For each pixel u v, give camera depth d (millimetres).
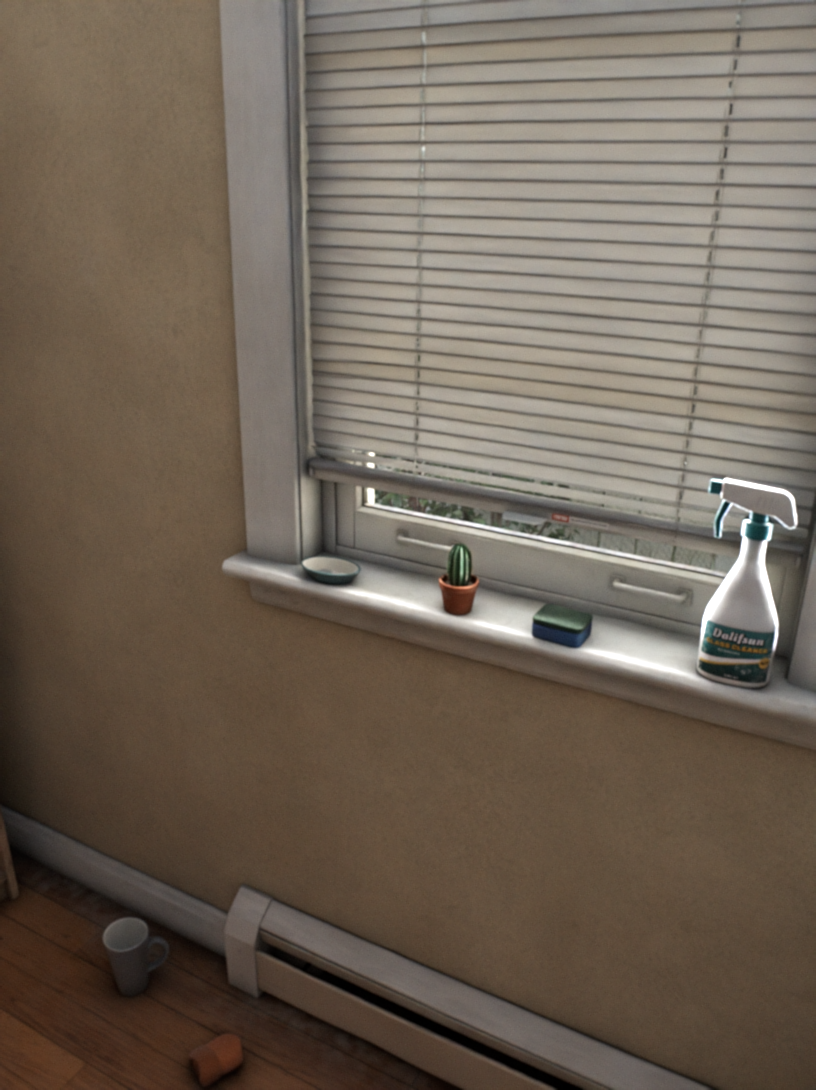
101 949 1797
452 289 1125
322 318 1234
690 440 1042
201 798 1677
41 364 1501
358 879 1539
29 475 1611
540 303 1078
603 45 949
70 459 1543
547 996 1416
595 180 997
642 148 965
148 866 1841
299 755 1507
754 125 905
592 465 1115
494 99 1025
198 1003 1681
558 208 1030
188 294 1301
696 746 1144
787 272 935
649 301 1013
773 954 1189
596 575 1198
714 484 986
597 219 1014
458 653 1261
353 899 1563
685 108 932
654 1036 1337
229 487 1386
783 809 1114
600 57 952
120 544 1552
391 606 1237
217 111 1177
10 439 1604
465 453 1192
